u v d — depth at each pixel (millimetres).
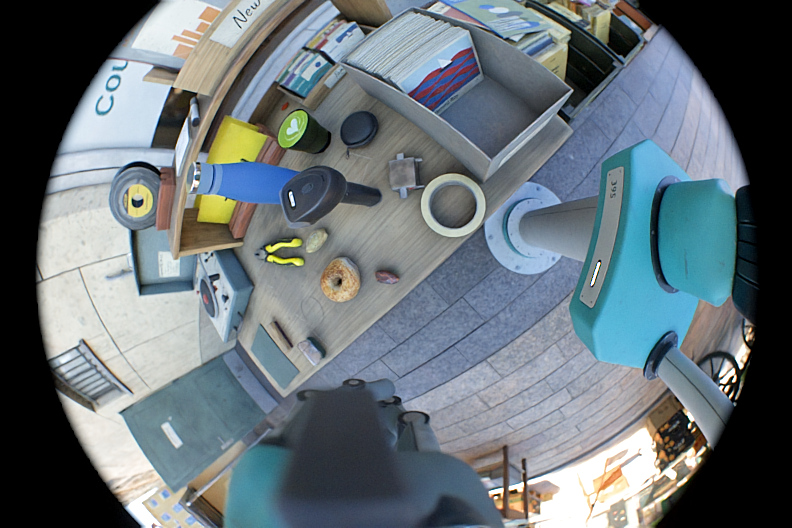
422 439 69
